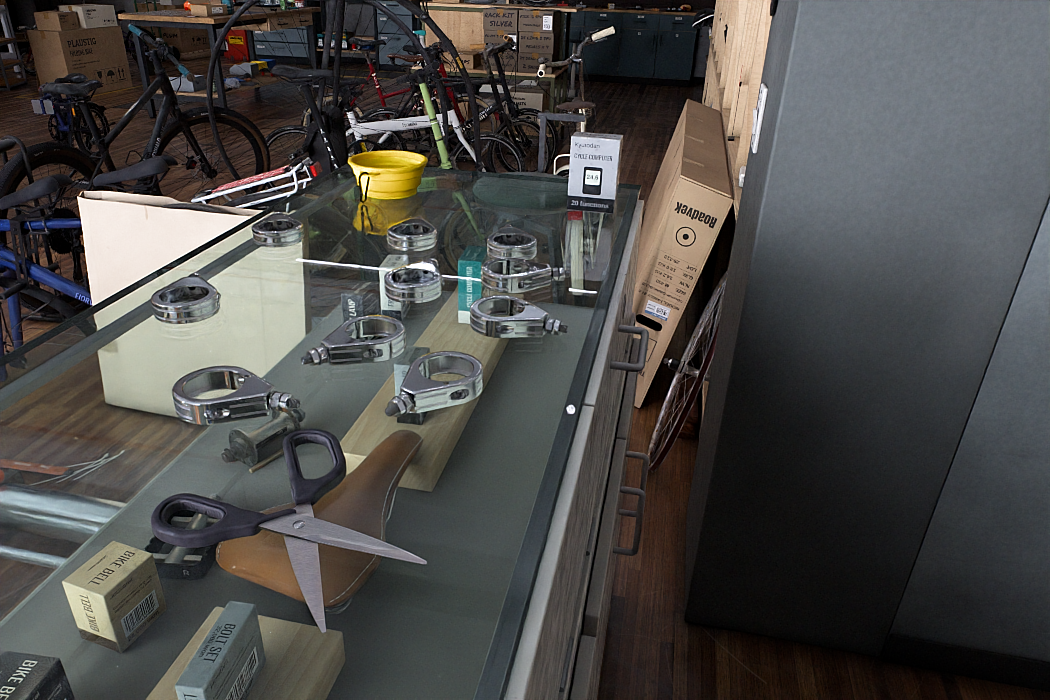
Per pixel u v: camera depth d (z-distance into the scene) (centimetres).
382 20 965.5
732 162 247.0
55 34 720.0
